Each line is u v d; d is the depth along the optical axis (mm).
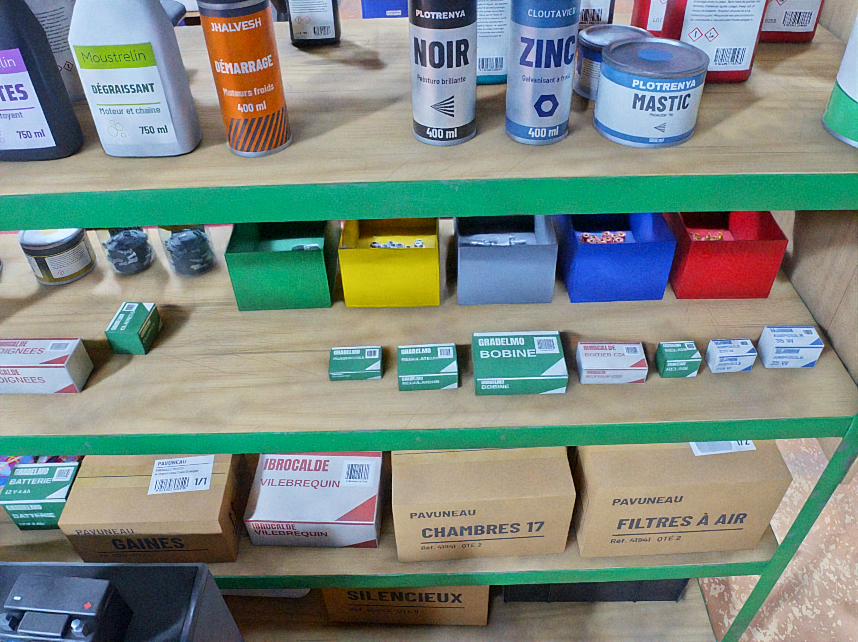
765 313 1035
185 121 674
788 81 810
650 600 1484
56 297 1105
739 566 1125
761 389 918
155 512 1072
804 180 645
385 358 981
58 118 672
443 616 1433
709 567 1125
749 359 929
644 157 669
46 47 646
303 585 1144
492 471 1071
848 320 946
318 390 936
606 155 673
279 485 1167
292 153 691
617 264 1017
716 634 1553
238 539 1168
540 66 638
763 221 1064
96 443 893
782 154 670
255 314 1060
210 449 902
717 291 1053
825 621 1563
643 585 1439
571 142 695
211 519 1062
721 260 1014
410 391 931
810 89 791
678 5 751
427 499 1035
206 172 666
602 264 1016
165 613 802
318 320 1046
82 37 610
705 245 997
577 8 616
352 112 761
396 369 963
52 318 1065
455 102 665
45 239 1100
